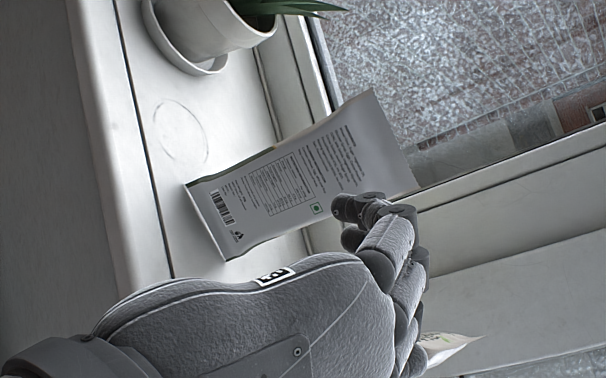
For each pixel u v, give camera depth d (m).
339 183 0.388
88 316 0.481
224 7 0.462
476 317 0.480
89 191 0.488
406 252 0.219
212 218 0.467
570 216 0.460
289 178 0.404
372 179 0.383
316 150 0.387
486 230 0.498
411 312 0.217
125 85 0.452
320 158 0.388
